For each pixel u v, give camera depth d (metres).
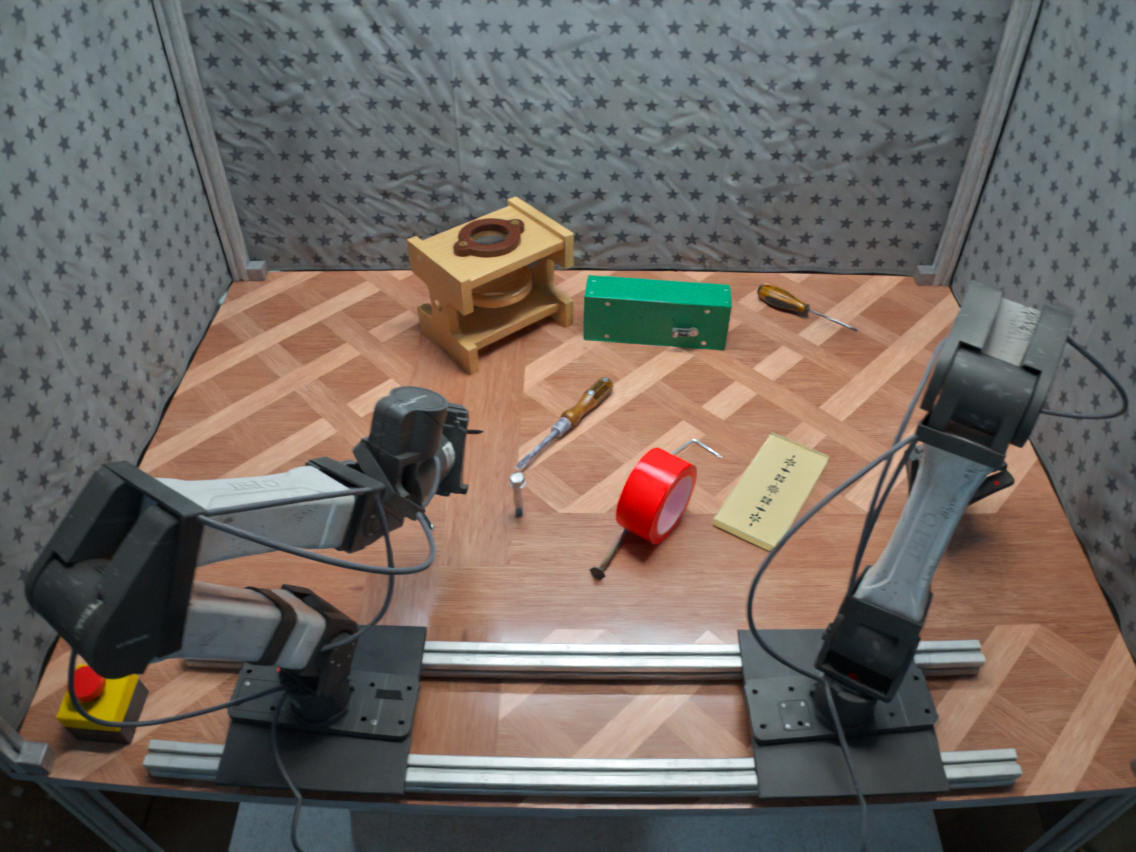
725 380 1.289
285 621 0.707
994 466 0.657
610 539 1.070
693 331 1.311
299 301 1.442
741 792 0.822
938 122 1.291
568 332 1.375
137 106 1.128
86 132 0.997
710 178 1.376
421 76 1.257
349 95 1.279
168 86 1.214
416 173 1.377
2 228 0.848
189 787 0.829
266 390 1.275
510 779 0.814
